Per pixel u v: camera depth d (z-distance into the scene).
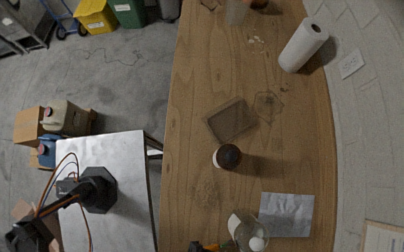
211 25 0.738
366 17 0.343
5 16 1.010
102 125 1.527
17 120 1.121
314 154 0.609
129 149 0.680
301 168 0.597
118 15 1.560
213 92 0.659
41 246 0.219
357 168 0.418
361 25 0.372
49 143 1.019
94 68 1.670
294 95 0.663
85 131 1.405
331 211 0.486
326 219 0.503
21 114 1.134
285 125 0.634
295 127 0.632
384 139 0.325
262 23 0.750
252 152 0.610
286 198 0.571
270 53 0.708
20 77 1.669
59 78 1.648
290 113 0.645
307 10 0.668
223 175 0.591
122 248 0.586
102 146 0.680
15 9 1.066
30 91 1.616
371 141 0.372
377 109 0.351
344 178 0.474
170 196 0.573
